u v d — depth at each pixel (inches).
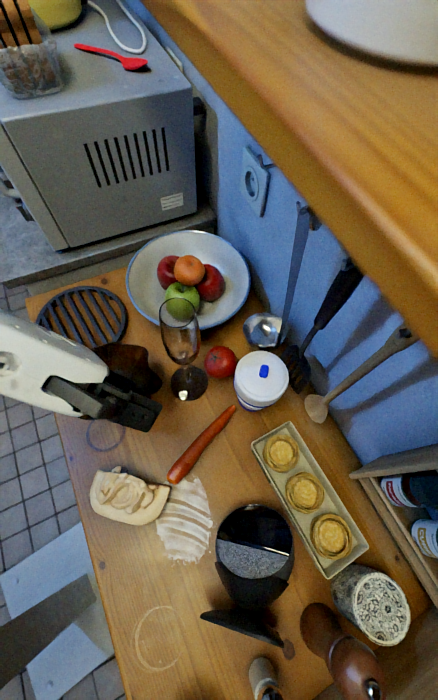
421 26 4.37
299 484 19.62
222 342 24.83
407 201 3.56
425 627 16.73
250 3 5.75
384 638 14.83
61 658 40.60
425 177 3.78
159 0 6.29
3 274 24.48
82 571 44.77
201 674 16.20
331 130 4.10
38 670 39.97
